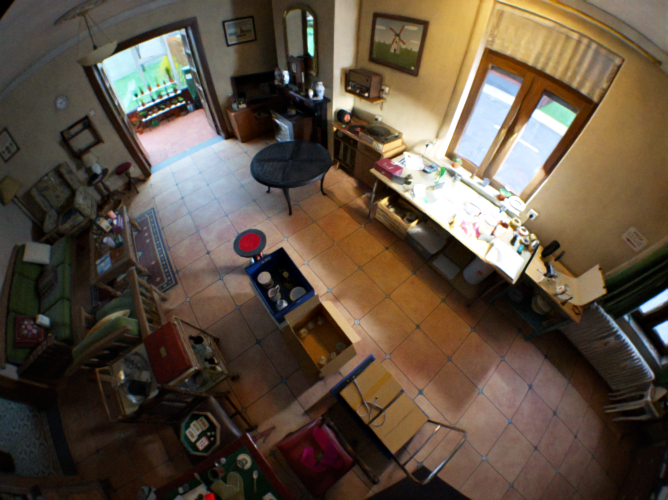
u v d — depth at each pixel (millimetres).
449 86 1808
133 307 1693
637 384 1245
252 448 1028
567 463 1331
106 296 2147
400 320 2217
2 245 1283
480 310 2291
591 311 1624
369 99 2421
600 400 1634
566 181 1452
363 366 1816
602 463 1213
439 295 2380
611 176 1118
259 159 2677
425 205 2072
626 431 1334
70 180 2165
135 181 3288
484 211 2080
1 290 1122
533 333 1991
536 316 2029
